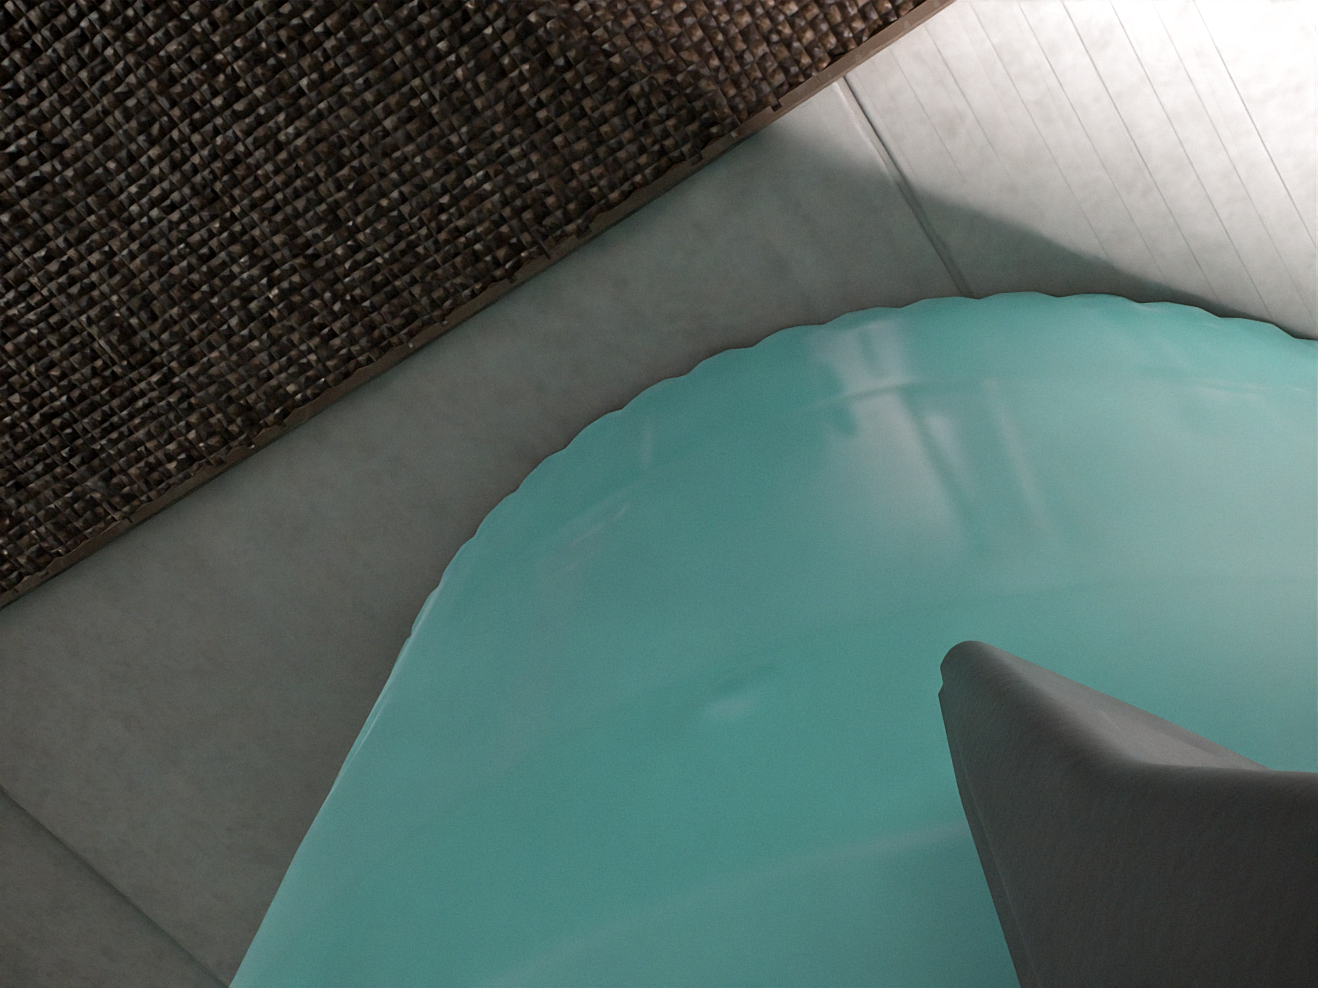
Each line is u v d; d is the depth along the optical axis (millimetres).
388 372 162
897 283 153
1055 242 150
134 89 146
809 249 152
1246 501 98
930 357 133
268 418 164
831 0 137
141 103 147
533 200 149
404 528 173
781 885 69
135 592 180
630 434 148
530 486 160
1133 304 148
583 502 138
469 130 145
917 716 78
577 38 140
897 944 63
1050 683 57
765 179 148
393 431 166
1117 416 114
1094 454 107
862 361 137
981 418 117
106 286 157
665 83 142
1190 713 73
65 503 171
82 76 146
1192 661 78
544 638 114
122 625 182
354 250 153
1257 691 74
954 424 116
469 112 145
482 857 88
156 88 146
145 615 181
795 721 81
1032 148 145
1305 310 152
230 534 175
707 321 156
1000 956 60
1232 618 82
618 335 158
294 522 173
